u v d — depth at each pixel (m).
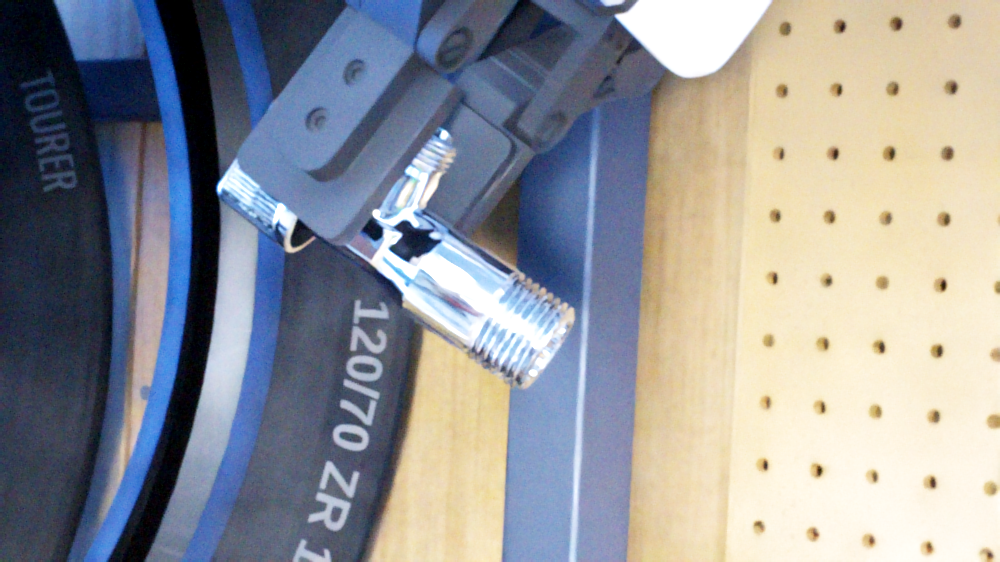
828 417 0.890
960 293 0.855
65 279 1.016
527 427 0.939
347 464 0.893
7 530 0.979
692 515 0.951
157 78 0.912
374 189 0.442
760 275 0.912
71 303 1.016
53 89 1.018
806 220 0.899
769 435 0.907
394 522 1.058
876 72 0.881
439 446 1.042
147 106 1.109
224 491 0.879
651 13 0.454
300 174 0.450
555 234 0.933
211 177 0.963
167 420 0.927
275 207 0.468
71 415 1.006
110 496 1.186
